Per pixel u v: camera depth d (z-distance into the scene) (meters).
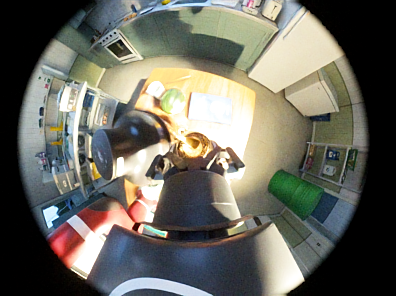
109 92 1.244
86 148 0.766
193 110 0.397
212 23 0.333
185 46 0.780
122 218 0.168
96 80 1.129
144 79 1.149
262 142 1.084
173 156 0.123
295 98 0.718
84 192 0.517
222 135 0.417
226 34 0.438
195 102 0.393
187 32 0.512
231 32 0.388
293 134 0.982
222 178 0.064
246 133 0.405
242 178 1.160
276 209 1.143
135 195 0.498
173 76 0.408
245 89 0.379
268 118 1.035
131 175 0.213
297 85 0.552
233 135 0.412
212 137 0.423
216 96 0.381
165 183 0.063
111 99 1.015
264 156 1.097
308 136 0.904
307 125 0.886
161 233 0.530
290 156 1.028
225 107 0.382
